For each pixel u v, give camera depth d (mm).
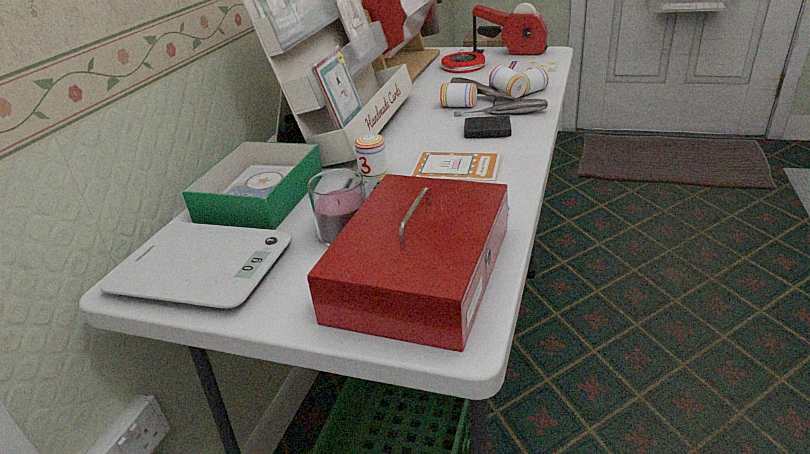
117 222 861
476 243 645
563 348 1586
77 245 796
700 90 2533
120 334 888
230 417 1204
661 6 2349
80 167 789
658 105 2624
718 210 2098
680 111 2609
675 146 2553
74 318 803
